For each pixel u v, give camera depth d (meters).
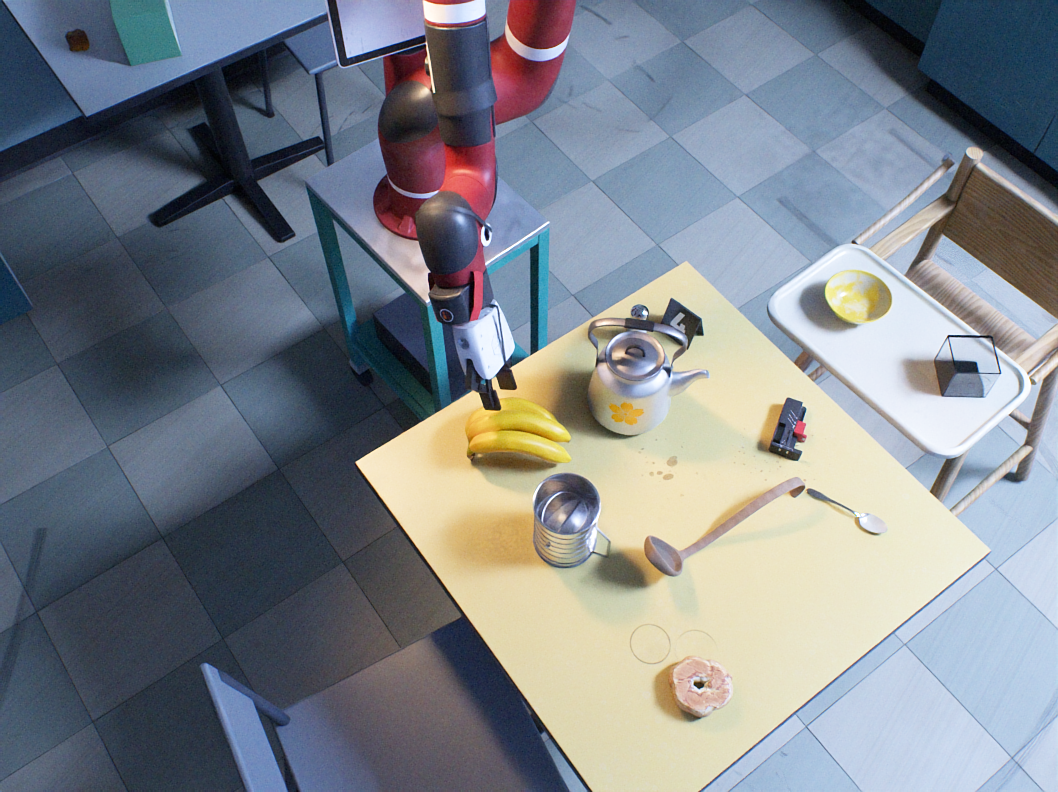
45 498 2.613
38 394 2.774
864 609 1.685
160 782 2.257
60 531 2.566
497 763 1.833
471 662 1.926
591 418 1.872
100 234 3.066
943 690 2.370
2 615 2.452
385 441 2.702
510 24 1.736
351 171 2.196
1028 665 2.401
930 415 1.875
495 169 1.688
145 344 2.860
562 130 3.306
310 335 2.879
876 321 1.985
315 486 2.632
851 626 1.670
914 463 2.676
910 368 1.927
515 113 1.868
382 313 2.522
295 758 1.837
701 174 3.209
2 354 2.840
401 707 1.883
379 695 1.894
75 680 2.373
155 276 2.984
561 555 1.684
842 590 1.702
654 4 3.626
